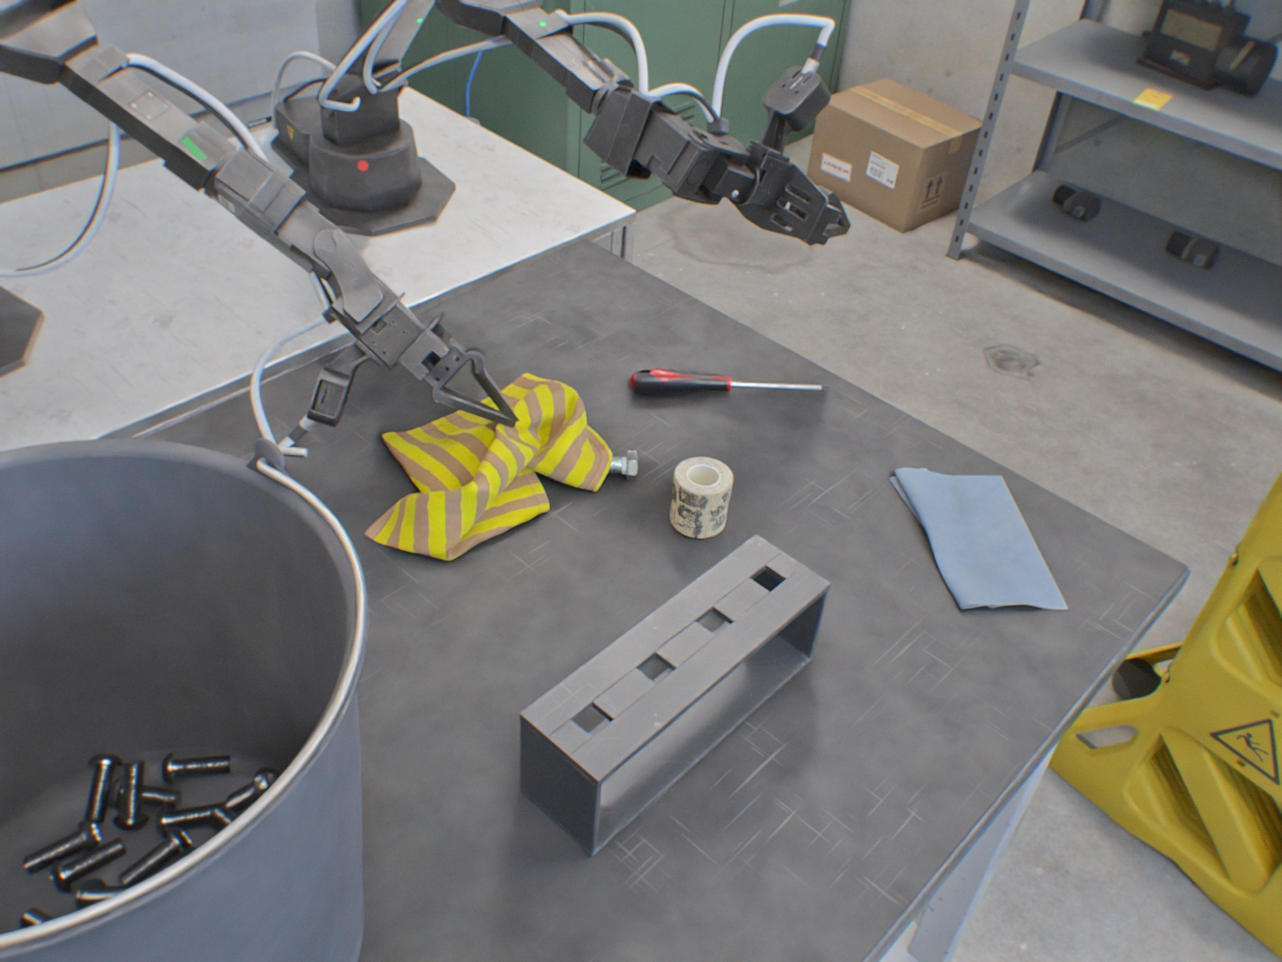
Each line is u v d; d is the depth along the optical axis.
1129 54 2.910
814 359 2.764
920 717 0.857
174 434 1.043
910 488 1.041
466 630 0.891
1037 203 3.213
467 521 0.947
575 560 0.957
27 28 0.881
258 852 0.483
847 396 1.159
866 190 3.308
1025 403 2.687
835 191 3.399
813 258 3.132
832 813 0.789
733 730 0.836
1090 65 2.831
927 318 2.940
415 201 1.432
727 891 0.740
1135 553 1.011
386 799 0.773
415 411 1.092
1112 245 3.055
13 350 1.143
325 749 0.489
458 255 1.358
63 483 0.628
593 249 1.346
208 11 2.089
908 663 0.897
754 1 3.174
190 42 2.092
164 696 0.736
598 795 0.707
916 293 3.030
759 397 1.148
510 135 3.036
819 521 1.014
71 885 0.704
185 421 1.058
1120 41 2.979
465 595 0.918
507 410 1.010
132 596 0.685
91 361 1.153
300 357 1.195
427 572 0.934
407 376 1.134
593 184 3.045
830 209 1.038
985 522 1.022
